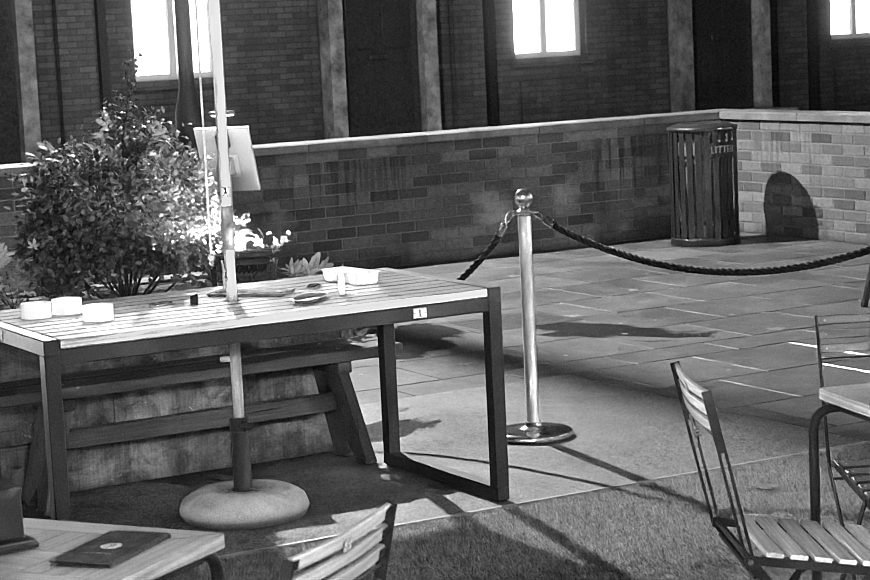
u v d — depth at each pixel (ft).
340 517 24.072
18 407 25.624
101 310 22.831
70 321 22.993
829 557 15.401
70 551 12.802
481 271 46.353
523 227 27.681
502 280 44.623
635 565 21.510
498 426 24.344
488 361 24.286
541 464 26.371
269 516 23.745
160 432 25.835
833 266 44.344
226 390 26.935
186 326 22.352
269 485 24.473
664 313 38.766
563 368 33.353
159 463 26.581
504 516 23.834
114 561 12.532
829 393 16.983
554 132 49.801
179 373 25.465
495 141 49.027
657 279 43.599
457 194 48.671
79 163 26.525
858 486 17.705
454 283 24.678
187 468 26.773
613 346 35.274
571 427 28.163
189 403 26.702
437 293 23.864
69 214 27.021
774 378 31.584
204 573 21.911
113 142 27.228
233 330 22.634
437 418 29.703
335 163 47.069
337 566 11.495
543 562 21.737
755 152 50.981
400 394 31.742
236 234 28.184
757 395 30.289
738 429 27.945
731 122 51.669
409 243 48.173
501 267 46.910
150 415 26.458
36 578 12.337
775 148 50.311
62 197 26.843
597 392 31.119
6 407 24.453
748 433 27.656
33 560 12.761
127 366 26.073
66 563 12.608
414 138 47.883
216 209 28.423
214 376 25.691
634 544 22.379
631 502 24.177
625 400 30.382
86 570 12.463
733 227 49.184
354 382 32.979
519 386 31.925
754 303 39.473
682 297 40.754
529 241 27.718
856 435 27.213
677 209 49.262
